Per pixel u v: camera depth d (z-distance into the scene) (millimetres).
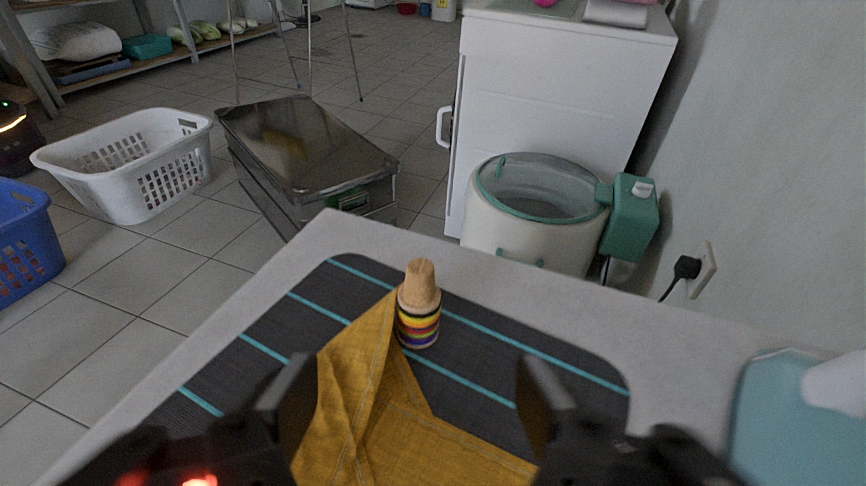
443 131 2449
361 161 1398
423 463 228
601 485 69
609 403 267
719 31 916
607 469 73
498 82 1193
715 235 643
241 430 90
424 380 271
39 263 1354
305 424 124
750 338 321
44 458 923
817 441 193
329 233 387
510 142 1295
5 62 2384
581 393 271
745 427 239
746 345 315
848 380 192
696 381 286
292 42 3750
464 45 1163
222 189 1810
